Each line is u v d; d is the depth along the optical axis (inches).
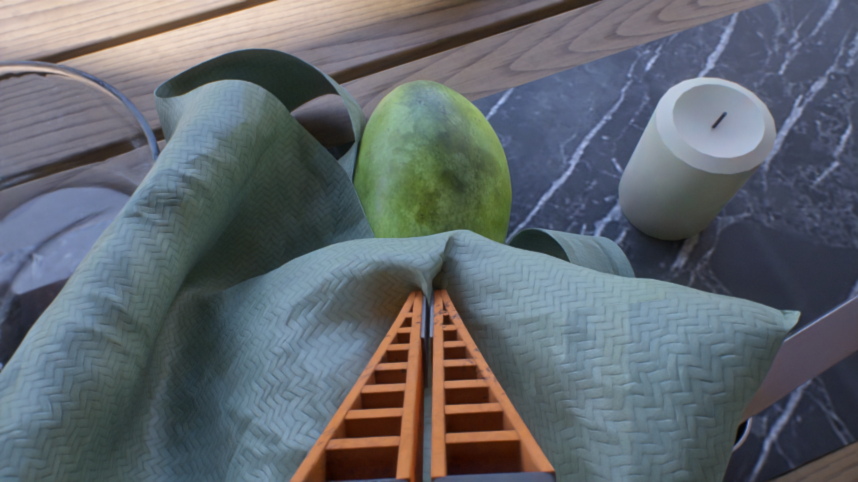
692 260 12.40
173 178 8.78
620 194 12.72
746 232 12.64
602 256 10.64
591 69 14.40
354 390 5.74
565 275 7.24
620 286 6.84
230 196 9.85
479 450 4.92
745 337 5.88
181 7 15.36
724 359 5.83
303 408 7.48
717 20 14.96
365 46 14.80
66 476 7.00
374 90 14.26
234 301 9.64
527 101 14.05
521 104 14.02
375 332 8.03
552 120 13.83
